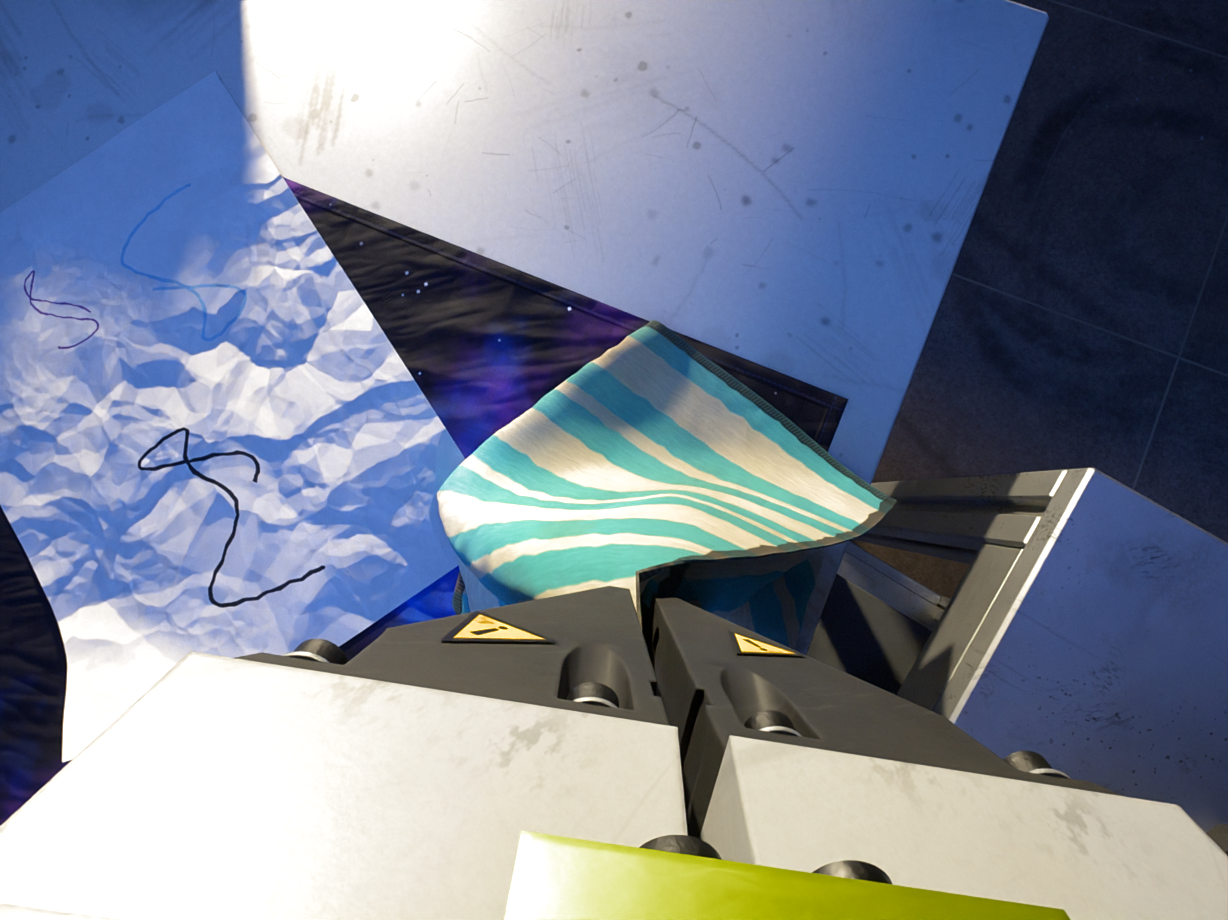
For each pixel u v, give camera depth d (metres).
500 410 0.300
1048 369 1.127
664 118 0.313
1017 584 0.253
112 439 0.307
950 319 1.145
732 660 0.082
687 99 0.313
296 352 0.307
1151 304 1.130
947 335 1.142
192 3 0.333
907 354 0.294
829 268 0.300
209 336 0.311
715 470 0.282
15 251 0.322
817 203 0.304
